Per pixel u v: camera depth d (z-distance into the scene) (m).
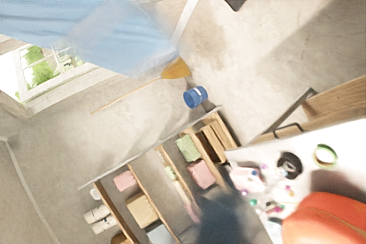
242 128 2.031
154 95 2.416
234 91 1.869
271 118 1.590
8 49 0.883
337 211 0.315
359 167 0.321
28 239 1.273
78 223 1.791
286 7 0.973
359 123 0.290
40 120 1.972
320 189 0.437
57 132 1.995
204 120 2.412
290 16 0.985
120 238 1.675
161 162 2.215
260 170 0.676
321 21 0.836
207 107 2.462
